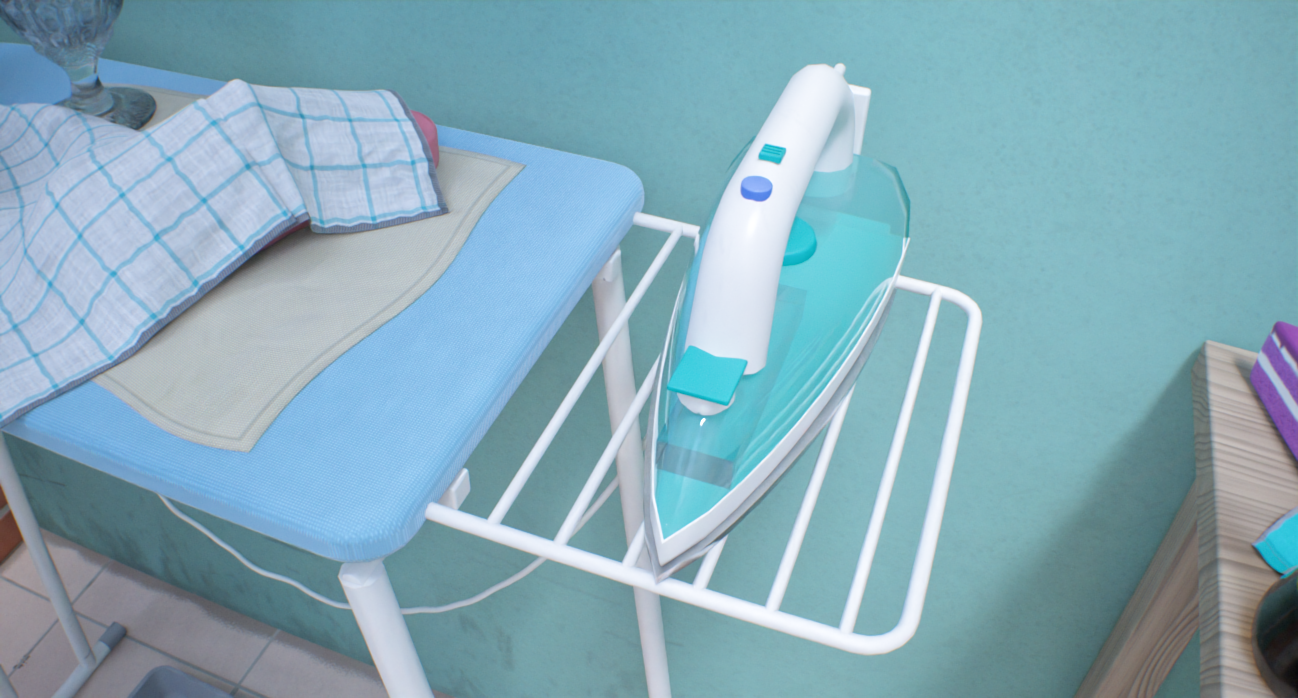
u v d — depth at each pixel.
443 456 0.481
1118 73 0.599
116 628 1.344
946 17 0.614
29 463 1.372
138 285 0.524
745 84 0.686
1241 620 0.501
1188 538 0.694
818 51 0.655
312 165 0.593
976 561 0.880
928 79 0.642
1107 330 0.706
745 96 0.691
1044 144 0.642
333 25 0.762
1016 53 0.613
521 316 0.558
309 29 0.771
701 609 1.044
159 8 0.805
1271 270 0.638
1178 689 0.896
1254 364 0.637
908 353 0.774
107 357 0.511
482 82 0.751
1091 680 0.847
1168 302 0.677
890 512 0.878
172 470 0.462
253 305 0.551
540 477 1.001
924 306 0.744
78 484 1.353
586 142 0.754
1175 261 0.658
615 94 0.722
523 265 0.592
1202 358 0.671
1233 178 0.611
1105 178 0.641
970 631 0.936
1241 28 0.557
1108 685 0.810
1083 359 0.726
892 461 0.508
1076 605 0.873
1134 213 0.648
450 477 0.487
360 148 0.611
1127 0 0.571
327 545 0.446
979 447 0.805
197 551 1.341
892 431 0.824
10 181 0.629
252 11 0.778
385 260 0.588
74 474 1.340
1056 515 0.820
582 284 0.598
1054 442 0.778
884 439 0.832
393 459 0.474
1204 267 0.653
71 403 0.487
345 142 0.607
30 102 0.718
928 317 0.596
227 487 0.456
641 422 0.910
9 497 1.055
